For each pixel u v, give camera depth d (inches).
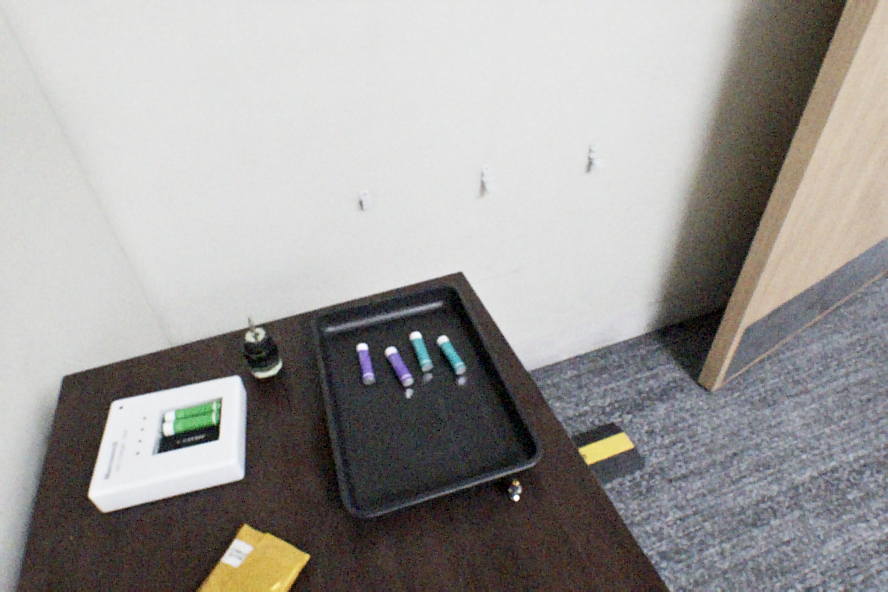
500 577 14.65
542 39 37.13
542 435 17.99
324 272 42.08
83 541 15.78
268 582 14.26
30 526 16.19
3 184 21.83
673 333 62.02
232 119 33.07
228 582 14.27
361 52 33.43
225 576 14.42
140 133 31.72
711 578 41.99
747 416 53.16
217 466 16.39
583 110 41.74
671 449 50.65
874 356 58.49
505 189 43.56
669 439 51.47
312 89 33.69
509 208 44.86
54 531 16.03
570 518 15.82
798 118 50.81
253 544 15.18
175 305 39.18
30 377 20.05
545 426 18.25
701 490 47.49
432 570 14.84
